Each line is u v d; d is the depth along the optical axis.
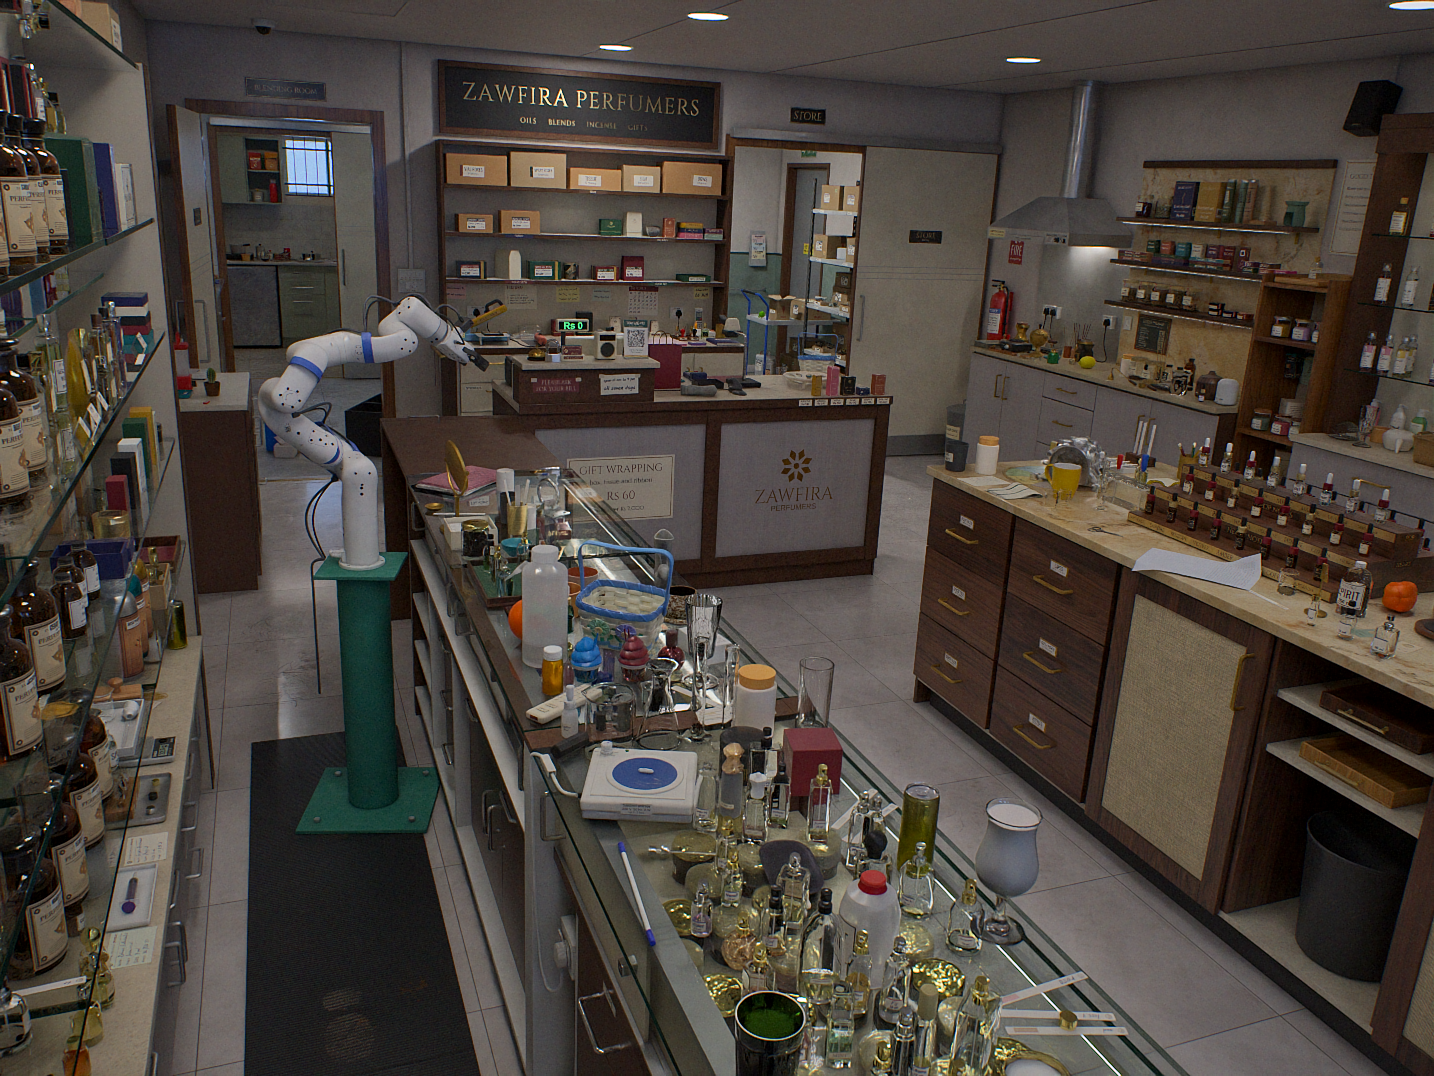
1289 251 5.728
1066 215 6.742
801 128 7.397
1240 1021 2.680
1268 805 2.825
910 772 3.767
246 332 11.757
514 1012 2.440
